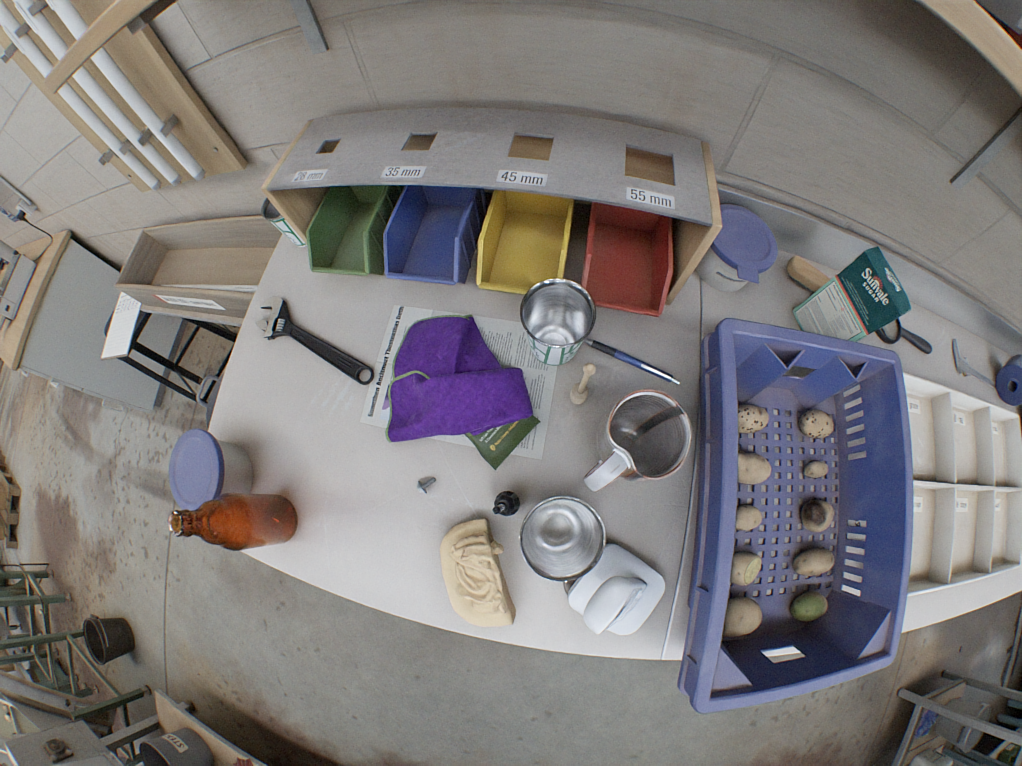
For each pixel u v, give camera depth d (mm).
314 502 421
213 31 254
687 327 474
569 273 501
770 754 882
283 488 427
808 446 416
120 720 825
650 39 281
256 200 641
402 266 502
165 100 320
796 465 410
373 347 479
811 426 396
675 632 365
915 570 342
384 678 1081
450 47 328
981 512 337
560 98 384
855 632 272
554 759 968
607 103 377
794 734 900
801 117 303
